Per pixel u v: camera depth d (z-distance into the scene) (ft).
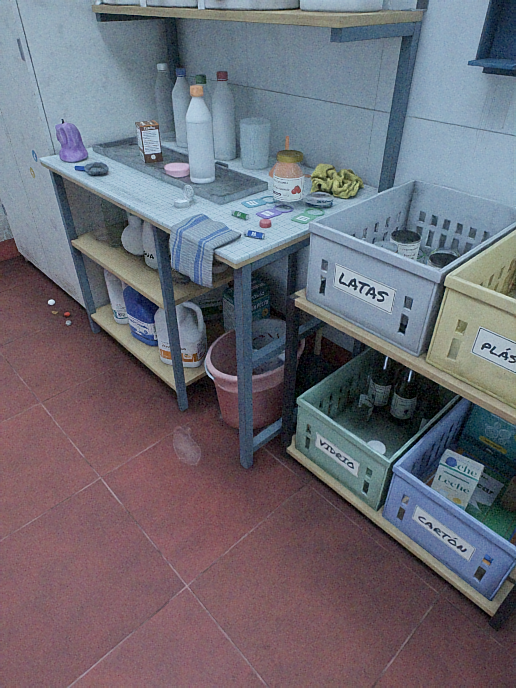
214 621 3.677
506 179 3.645
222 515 4.409
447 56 3.588
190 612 3.727
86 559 4.074
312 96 4.632
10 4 4.557
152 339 5.852
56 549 4.147
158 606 3.764
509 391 2.743
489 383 2.819
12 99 5.546
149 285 4.955
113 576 3.956
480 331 2.716
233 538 4.225
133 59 5.566
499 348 2.673
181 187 4.440
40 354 6.346
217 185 4.485
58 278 7.231
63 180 5.638
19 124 5.718
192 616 3.704
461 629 3.623
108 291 6.124
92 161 5.156
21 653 3.501
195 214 3.952
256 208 4.054
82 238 5.883
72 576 3.957
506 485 4.354
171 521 4.361
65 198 5.554
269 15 3.367
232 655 3.487
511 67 3.059
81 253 6.223
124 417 5.414
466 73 3.540
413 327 3.062
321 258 3.413
